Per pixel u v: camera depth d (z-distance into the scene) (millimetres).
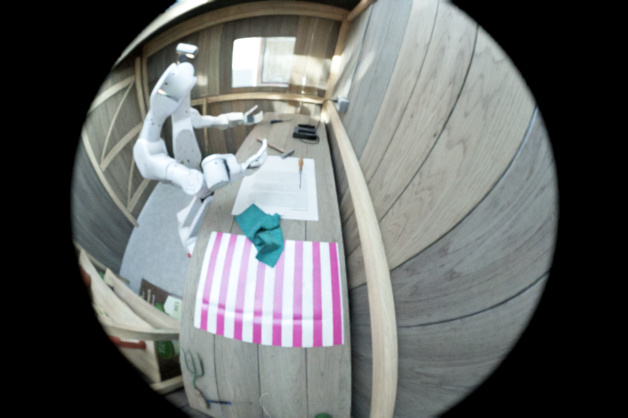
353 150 657
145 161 277
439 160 209
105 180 443
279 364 281
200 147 1606
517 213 60
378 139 439
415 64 207
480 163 122
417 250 253
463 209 157
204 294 365
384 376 160
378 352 222
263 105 1325
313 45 853
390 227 359
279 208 642
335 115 947
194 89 990
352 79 658
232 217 573
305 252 542
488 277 89
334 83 1129
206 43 604
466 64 78
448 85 143
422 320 182
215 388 146
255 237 520
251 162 492
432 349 125
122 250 734
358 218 481
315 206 680
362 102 554
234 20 488
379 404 104
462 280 134
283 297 429
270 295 424
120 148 608
